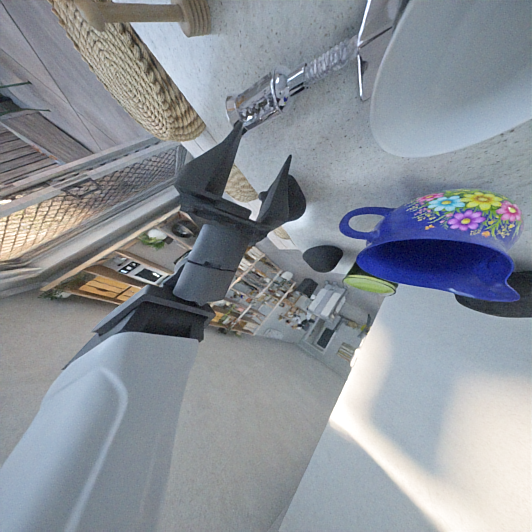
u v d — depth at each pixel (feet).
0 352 2.656
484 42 0.240
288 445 3.869
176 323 0.393
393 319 3.071
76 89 3.947
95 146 6.862
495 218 0.297
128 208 4.724
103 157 2.607
